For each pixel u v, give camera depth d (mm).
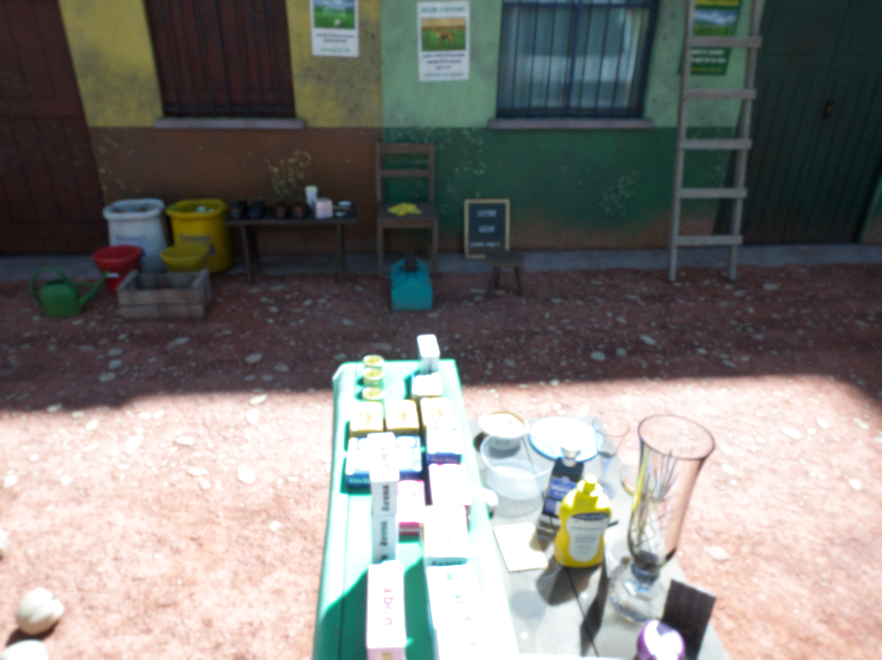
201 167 4469
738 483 2547
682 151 4236
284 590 2047
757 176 4910
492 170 4646
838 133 4808
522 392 3131
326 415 2930
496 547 1225
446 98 4389
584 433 1546
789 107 4688
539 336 3663
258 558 2165
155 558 2165
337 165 4539
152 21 4101
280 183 4565
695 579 2110
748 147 4245
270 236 4739
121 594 2029
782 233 5147
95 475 2537
